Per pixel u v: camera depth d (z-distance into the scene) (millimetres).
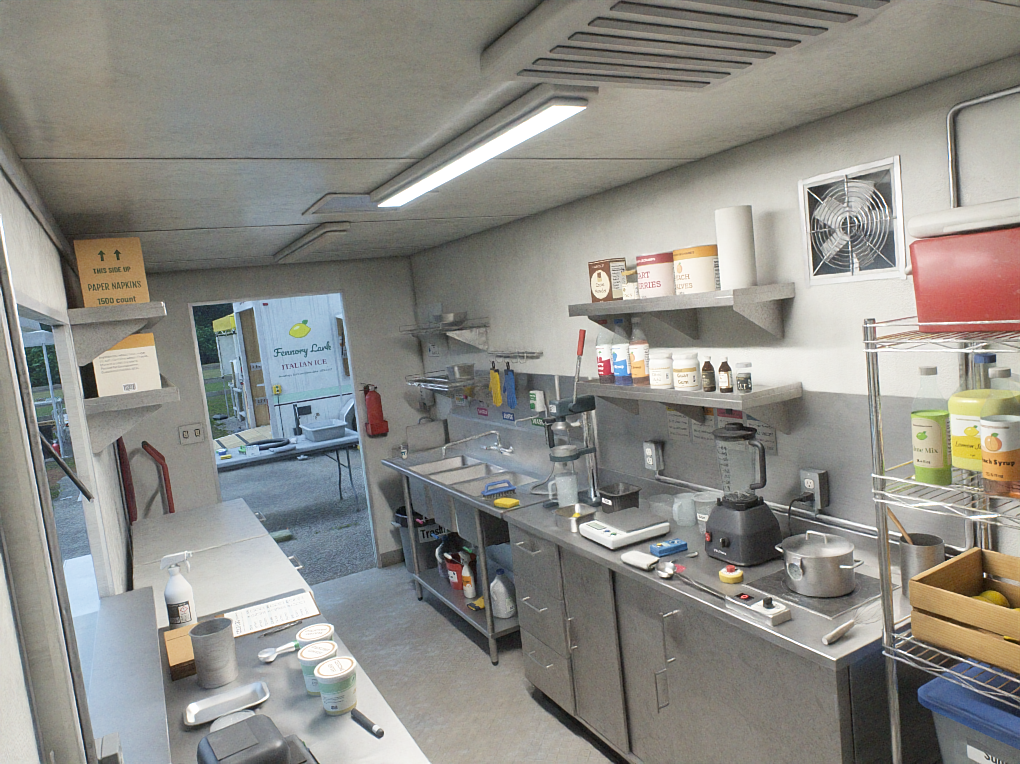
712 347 2667
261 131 1600
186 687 1905
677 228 2739
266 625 2241
